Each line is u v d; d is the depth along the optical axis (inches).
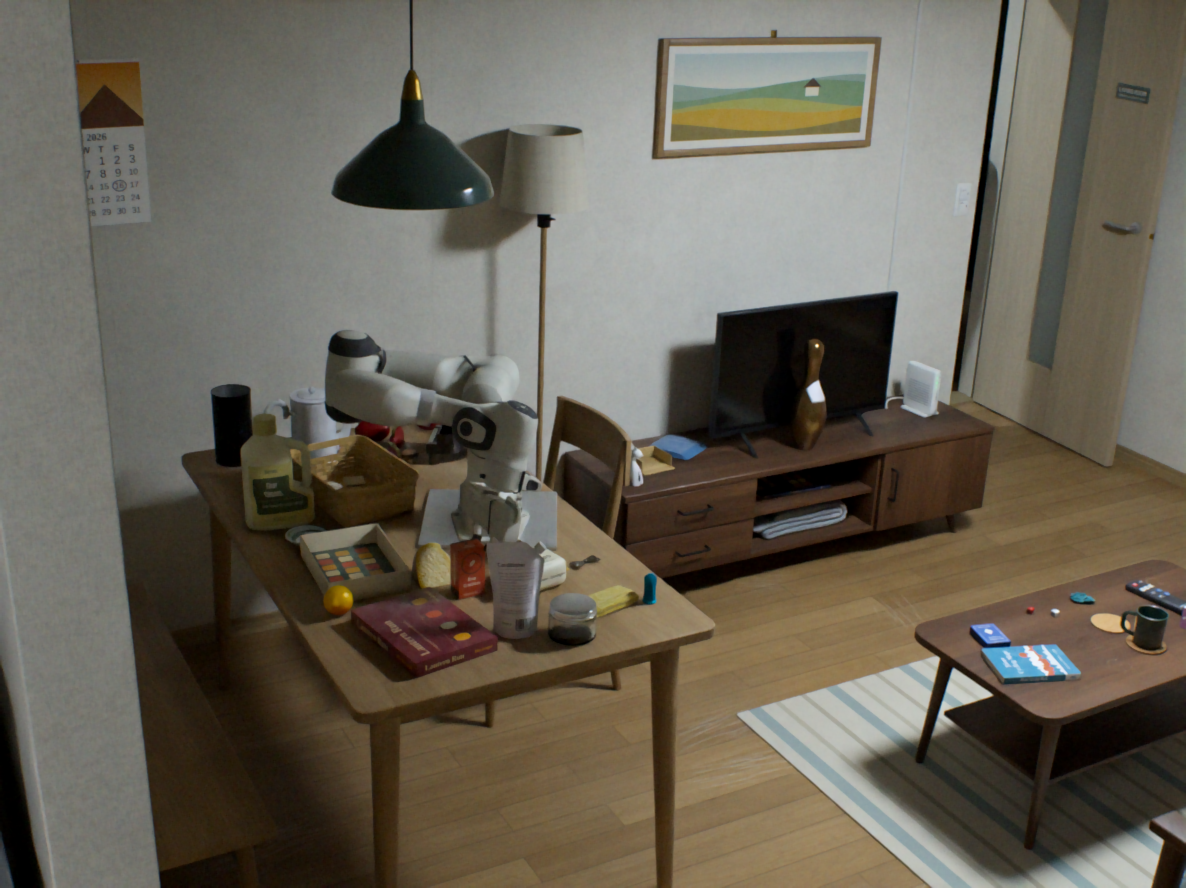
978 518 206.01
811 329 181.63
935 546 196.61
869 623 175.14
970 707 145.09
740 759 146.70
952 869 130.55
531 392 174.85
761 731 151.38
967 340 254.78
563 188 154.74
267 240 151.84
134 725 51.69
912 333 202.58
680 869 129.76
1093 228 221.25
